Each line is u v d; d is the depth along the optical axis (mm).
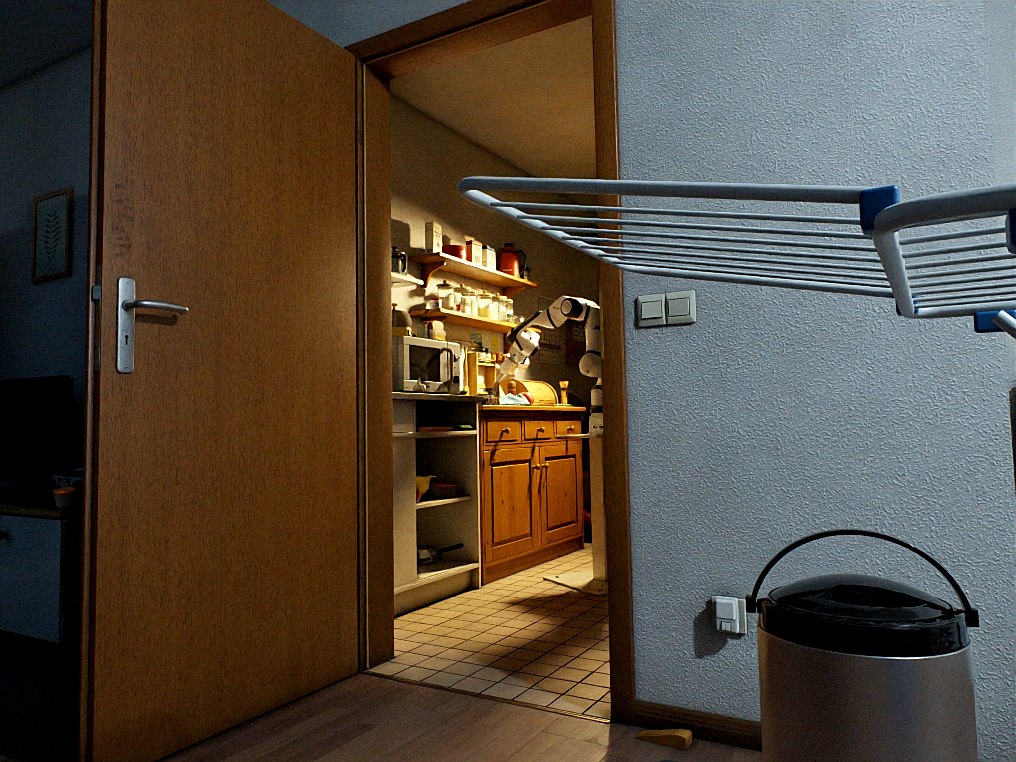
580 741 1778
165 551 1746
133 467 1688
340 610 2237
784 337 1739
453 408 3572
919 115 1619
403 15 2383
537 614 2975
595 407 3567
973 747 930
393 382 3212
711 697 1784
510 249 4559
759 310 1771
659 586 1862
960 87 1582
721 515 1793
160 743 1711
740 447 1778
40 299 3411
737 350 1793
